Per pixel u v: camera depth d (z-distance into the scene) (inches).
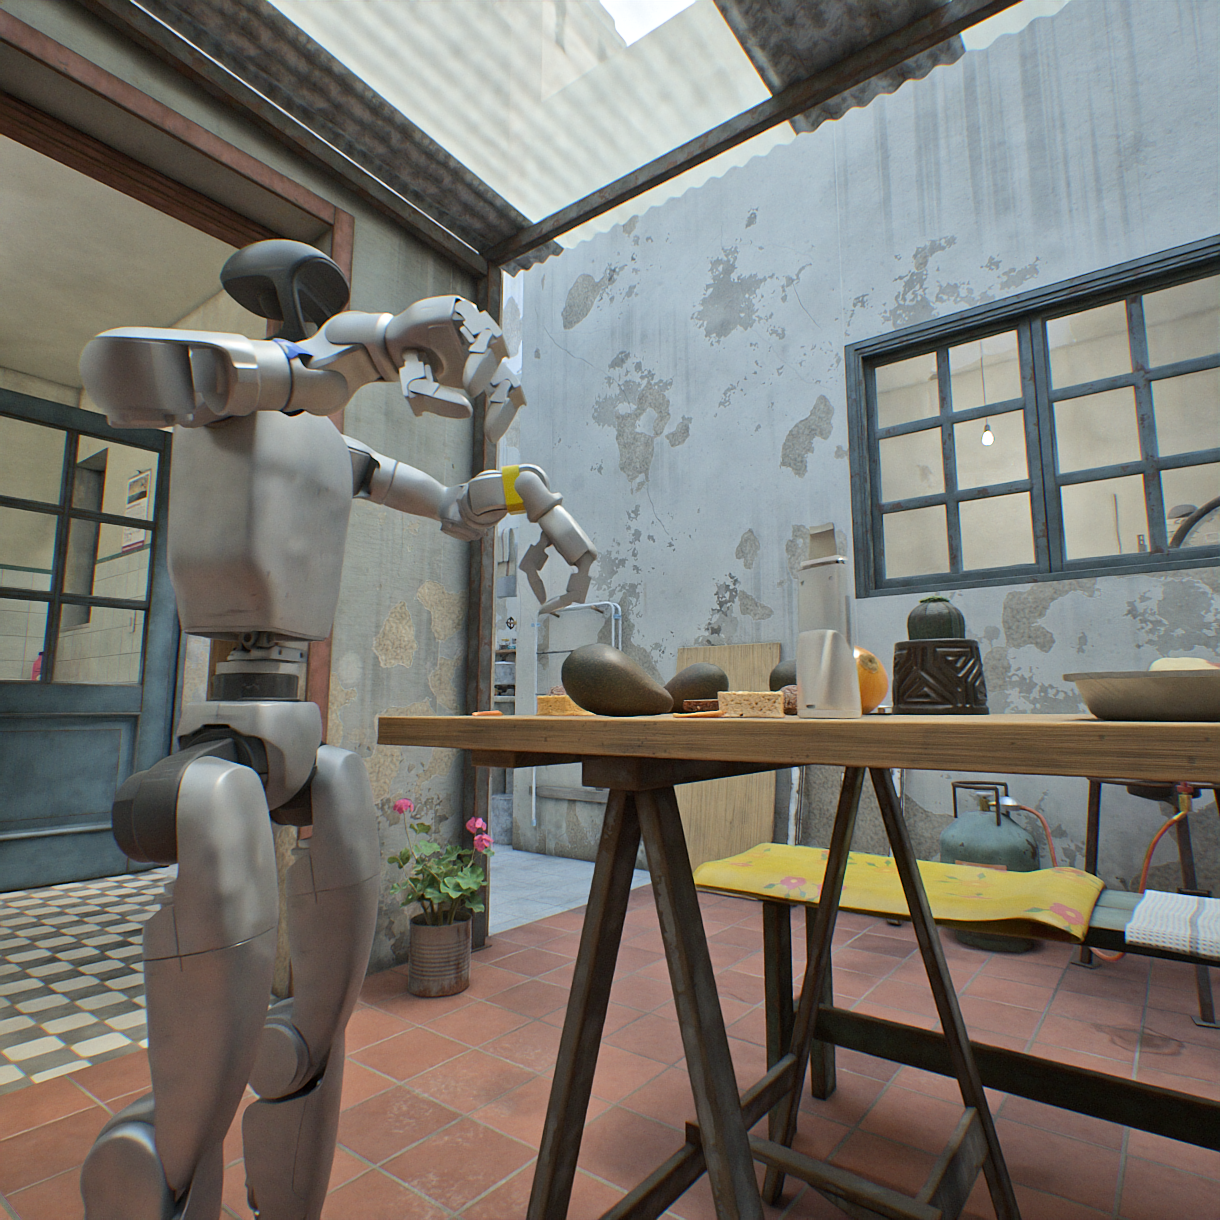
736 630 132.73
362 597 88.02
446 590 98.25
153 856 26.92
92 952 92.45
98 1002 76.69
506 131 114.54
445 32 105.91
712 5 151.95
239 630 31.38
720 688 40.07
